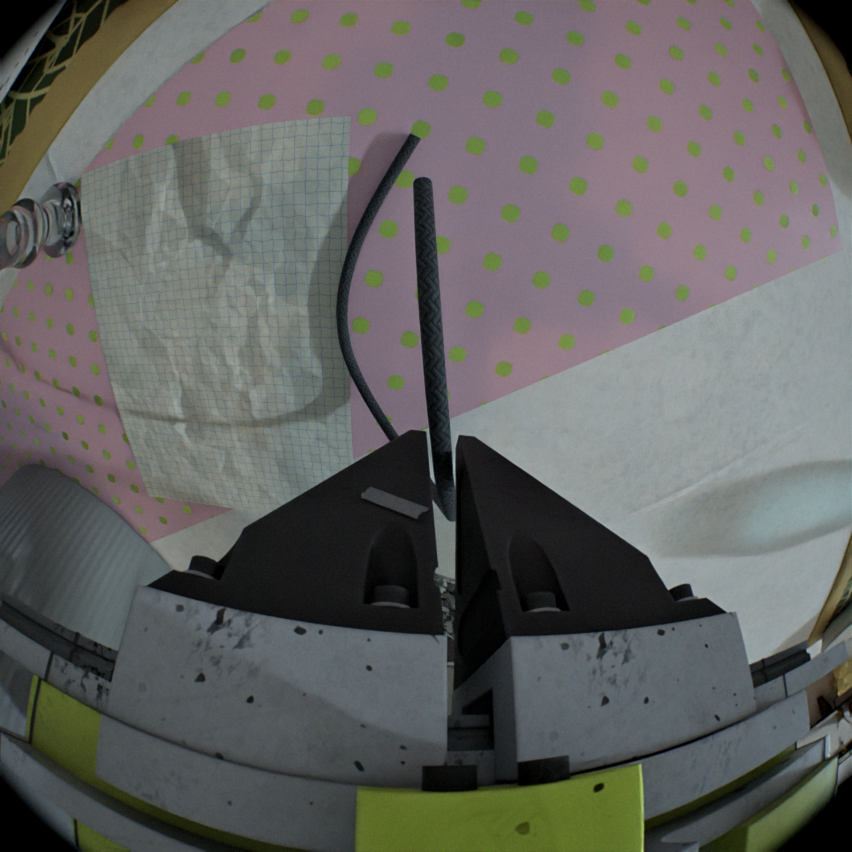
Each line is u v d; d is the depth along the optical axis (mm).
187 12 101
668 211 151
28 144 120
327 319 185
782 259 153
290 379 201
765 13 72
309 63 125
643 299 174
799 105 102
